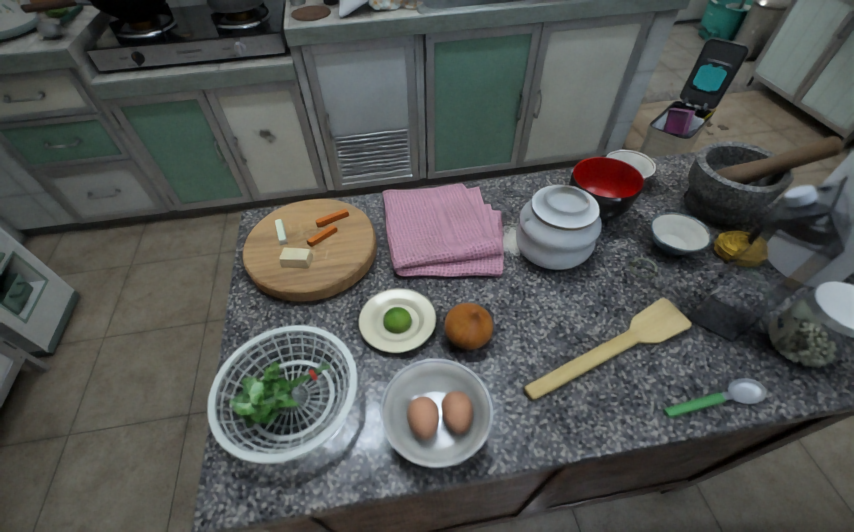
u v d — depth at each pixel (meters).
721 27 3.073
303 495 0.502
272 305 0.686
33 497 1.265
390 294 0.678
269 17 1.604
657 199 0.829
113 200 1.898
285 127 1.765
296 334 0.649
